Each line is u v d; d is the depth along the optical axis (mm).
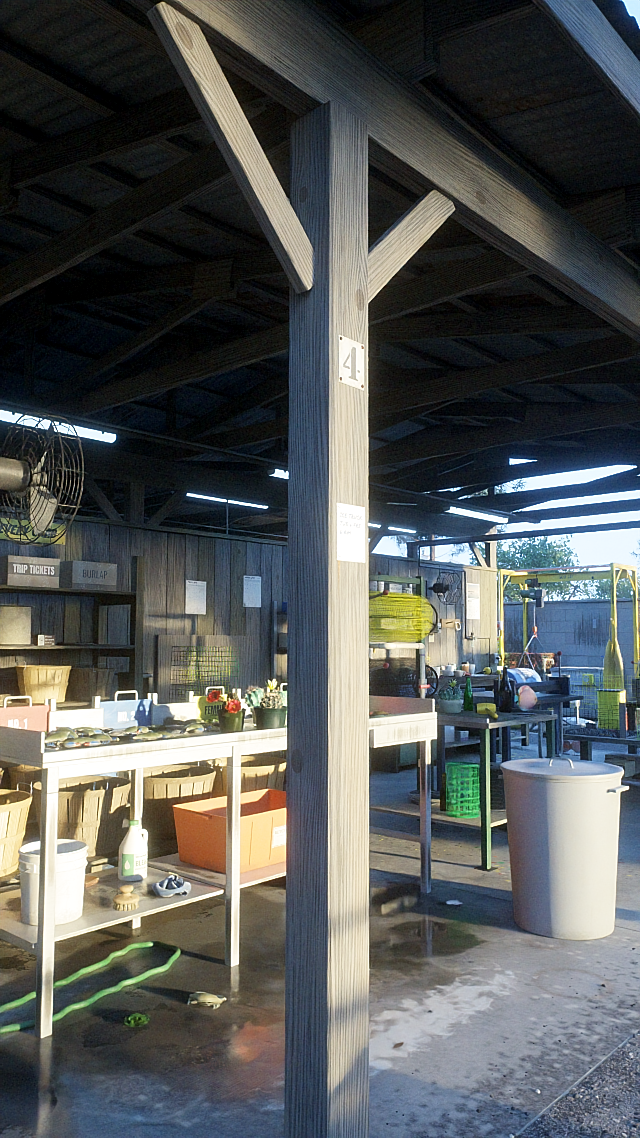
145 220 3022
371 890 4256
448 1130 2172
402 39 2241
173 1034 2691
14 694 5909
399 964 3281
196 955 3376
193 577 7137
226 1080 2416
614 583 13497
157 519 6937
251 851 3568
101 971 3210
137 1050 2585
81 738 3116
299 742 1920
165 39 1702
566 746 9484
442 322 5274
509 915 3882
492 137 2992
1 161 3792
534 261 2814
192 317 6363
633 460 7044
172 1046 2613
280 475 7084
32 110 3363
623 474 9751
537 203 2783
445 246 3708
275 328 4407
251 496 7709
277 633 7844
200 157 2816
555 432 6124
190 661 7006
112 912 3020
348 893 1880
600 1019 2814
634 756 7378
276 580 7867
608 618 14486
